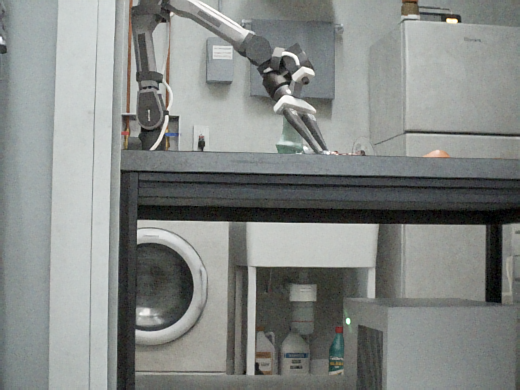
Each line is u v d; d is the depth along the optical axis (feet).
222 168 5.444
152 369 12.831
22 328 3.971
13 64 4.059
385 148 14.473
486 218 9.720
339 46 15.709
